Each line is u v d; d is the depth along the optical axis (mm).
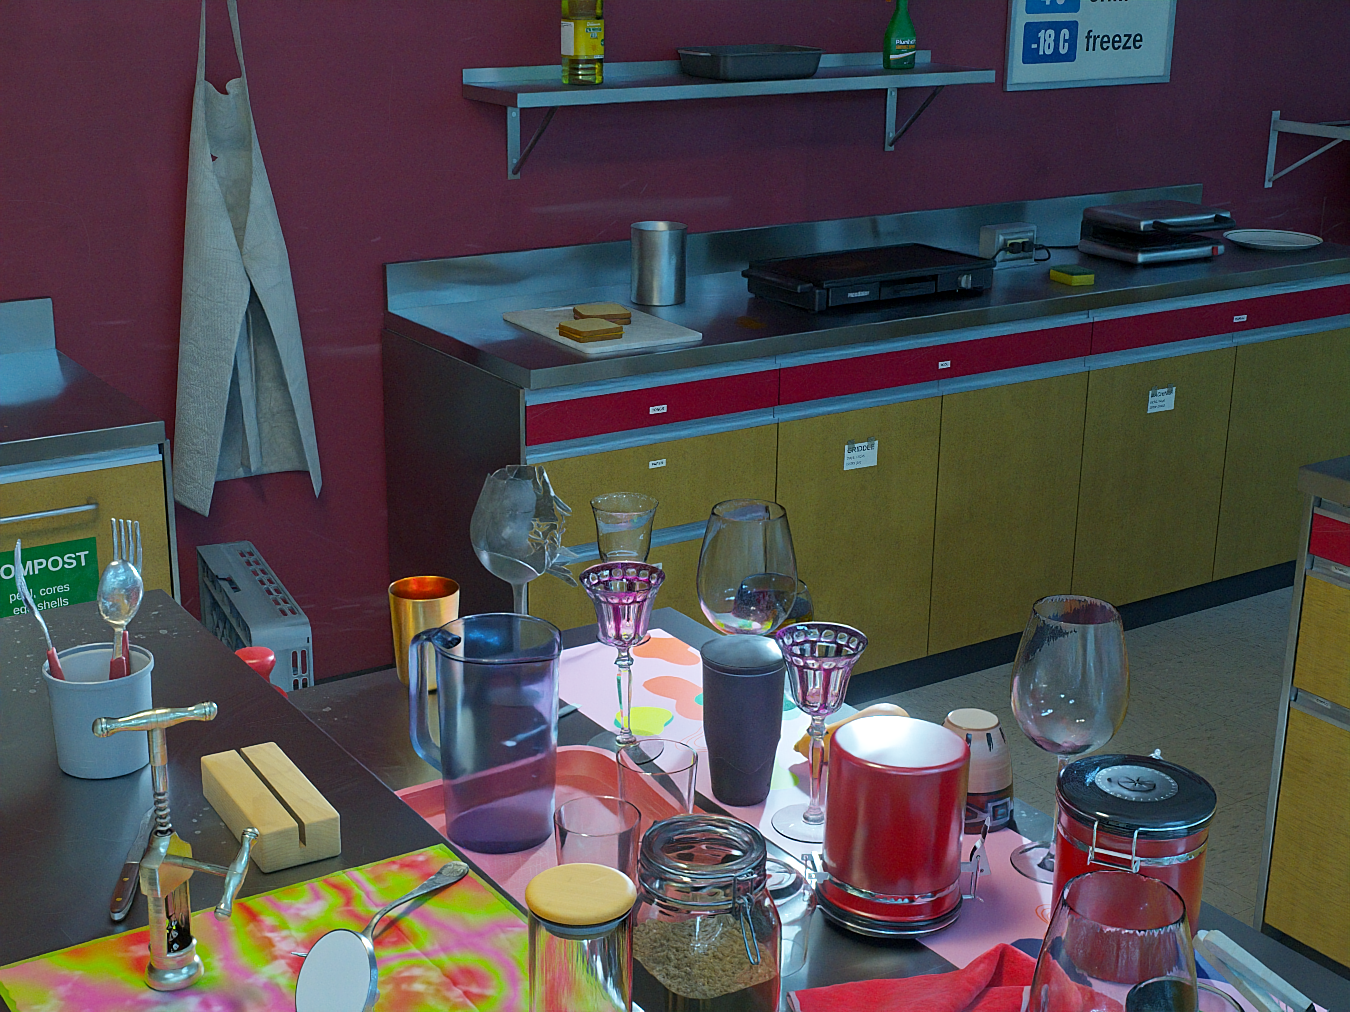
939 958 1579
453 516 3885
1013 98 4877
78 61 3559
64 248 3636
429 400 3894
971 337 4165
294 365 3801
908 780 1555
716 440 3848
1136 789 1529
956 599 4354
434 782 1832
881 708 1900
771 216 4548
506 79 4057
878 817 1569
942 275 4203
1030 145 4953
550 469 3643
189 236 3690
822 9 4472
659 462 3782
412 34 3916
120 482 3173
